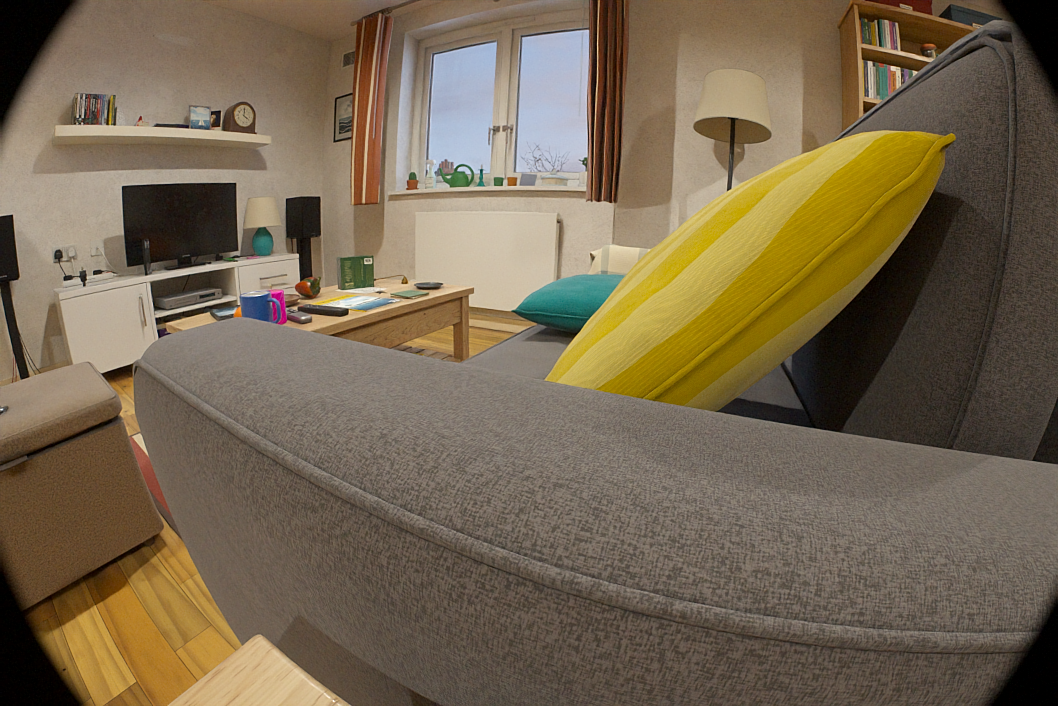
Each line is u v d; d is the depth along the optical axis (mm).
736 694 75
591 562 100
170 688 363
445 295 1453
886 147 168
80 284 1310
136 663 373
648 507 110
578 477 123
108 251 1526
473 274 2508
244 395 169
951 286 177
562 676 93
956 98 151
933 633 60
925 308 202
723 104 1481
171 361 206
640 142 1987
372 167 2375
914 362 211
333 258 3080
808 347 455
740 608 84
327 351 226
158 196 1563
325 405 160
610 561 99
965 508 89
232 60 1902
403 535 117
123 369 1555
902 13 1031
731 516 104
